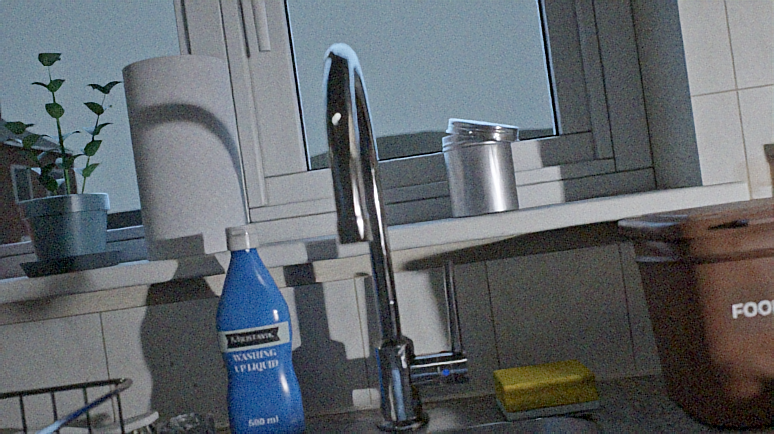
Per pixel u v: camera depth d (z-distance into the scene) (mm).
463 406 714
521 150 928
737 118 746
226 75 828
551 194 903
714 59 746
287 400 679
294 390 686
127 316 783
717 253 536
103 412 786
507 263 760
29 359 790
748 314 543
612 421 608
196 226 771
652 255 610
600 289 755
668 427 586
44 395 789
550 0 924
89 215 803
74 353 787
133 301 791
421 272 765
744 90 745
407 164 936
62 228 785
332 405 772
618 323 755
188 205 770
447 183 911
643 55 880
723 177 747
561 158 925
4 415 792
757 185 745
